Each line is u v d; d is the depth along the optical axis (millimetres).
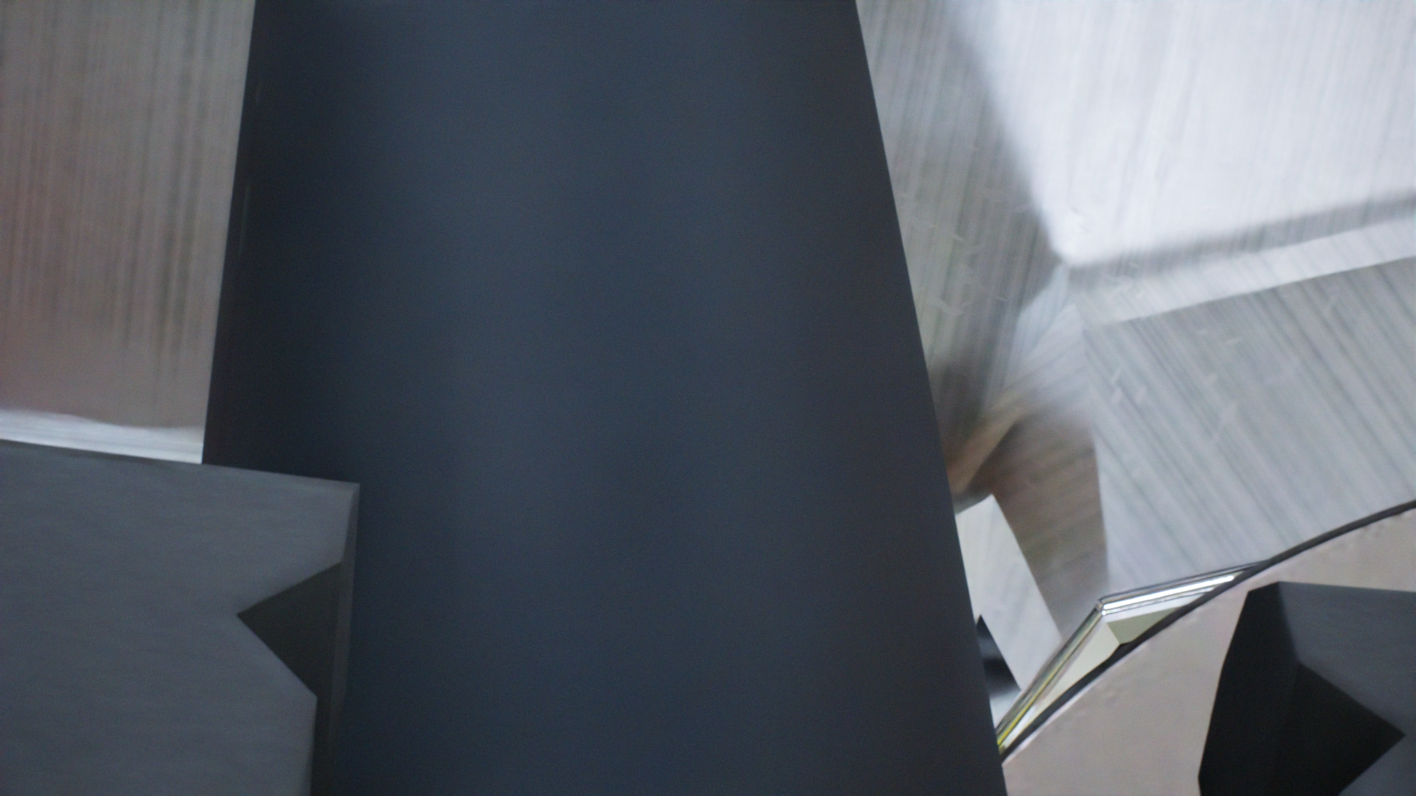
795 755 87
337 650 71
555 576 92
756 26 121
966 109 325
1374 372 308
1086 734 278
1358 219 332
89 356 333
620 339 101
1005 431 334
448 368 101
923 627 97
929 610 98
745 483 97
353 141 115
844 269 111
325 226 112
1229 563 284
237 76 320
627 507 94
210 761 62
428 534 95
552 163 110
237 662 65
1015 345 337
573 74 114
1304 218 332
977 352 337
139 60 319
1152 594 278
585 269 104
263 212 117
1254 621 74
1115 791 280
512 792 85
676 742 86
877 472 102
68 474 70
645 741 86
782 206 111
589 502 95
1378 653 70
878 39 322
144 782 62
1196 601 276
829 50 125
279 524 70
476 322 103
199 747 63
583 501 95
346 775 88
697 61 117
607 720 87
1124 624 277
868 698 91
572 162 110
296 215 114
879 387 107
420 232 108
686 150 111
